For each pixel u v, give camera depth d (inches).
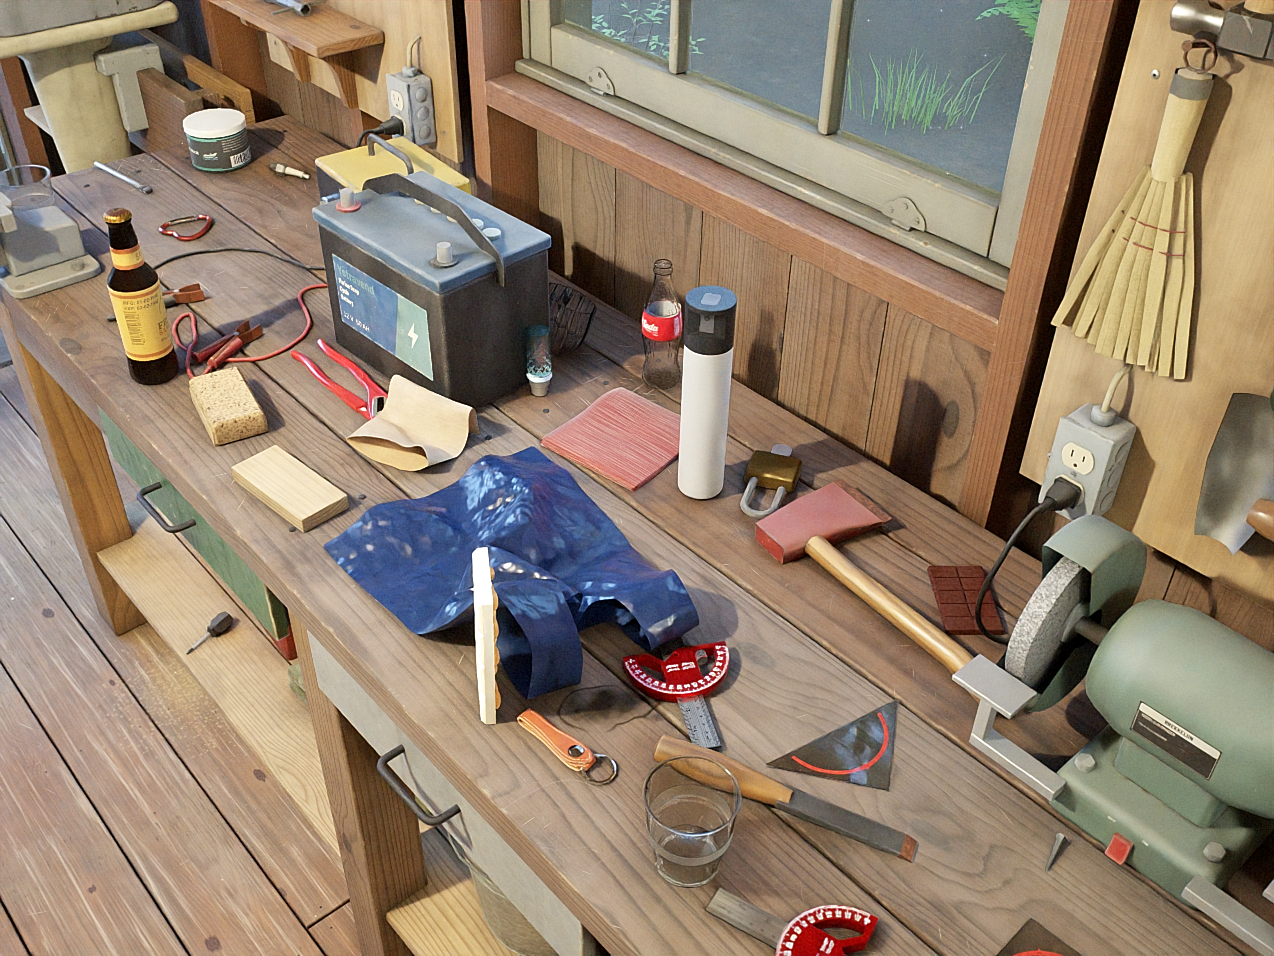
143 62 96.85
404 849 67.83
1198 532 45.08
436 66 73.66
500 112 73.10
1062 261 48.08
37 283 70.42
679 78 62.99
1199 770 38.39
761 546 54.06
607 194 72.68
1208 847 39.32
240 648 85.55
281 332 67.63
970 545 54.31
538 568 49.17
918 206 54.52
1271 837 42.38
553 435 59.89
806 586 52.06
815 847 42.07
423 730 45.73
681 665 47.71
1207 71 38.80
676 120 64.28
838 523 53.79
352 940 77.56
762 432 60.84
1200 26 38.19
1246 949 39.04
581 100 68.82
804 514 54.15
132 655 96.63
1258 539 44.73
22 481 113.74
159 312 61.51
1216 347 43.01
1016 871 41.16
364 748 61.44
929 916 39.78
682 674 47.34
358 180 69.41
